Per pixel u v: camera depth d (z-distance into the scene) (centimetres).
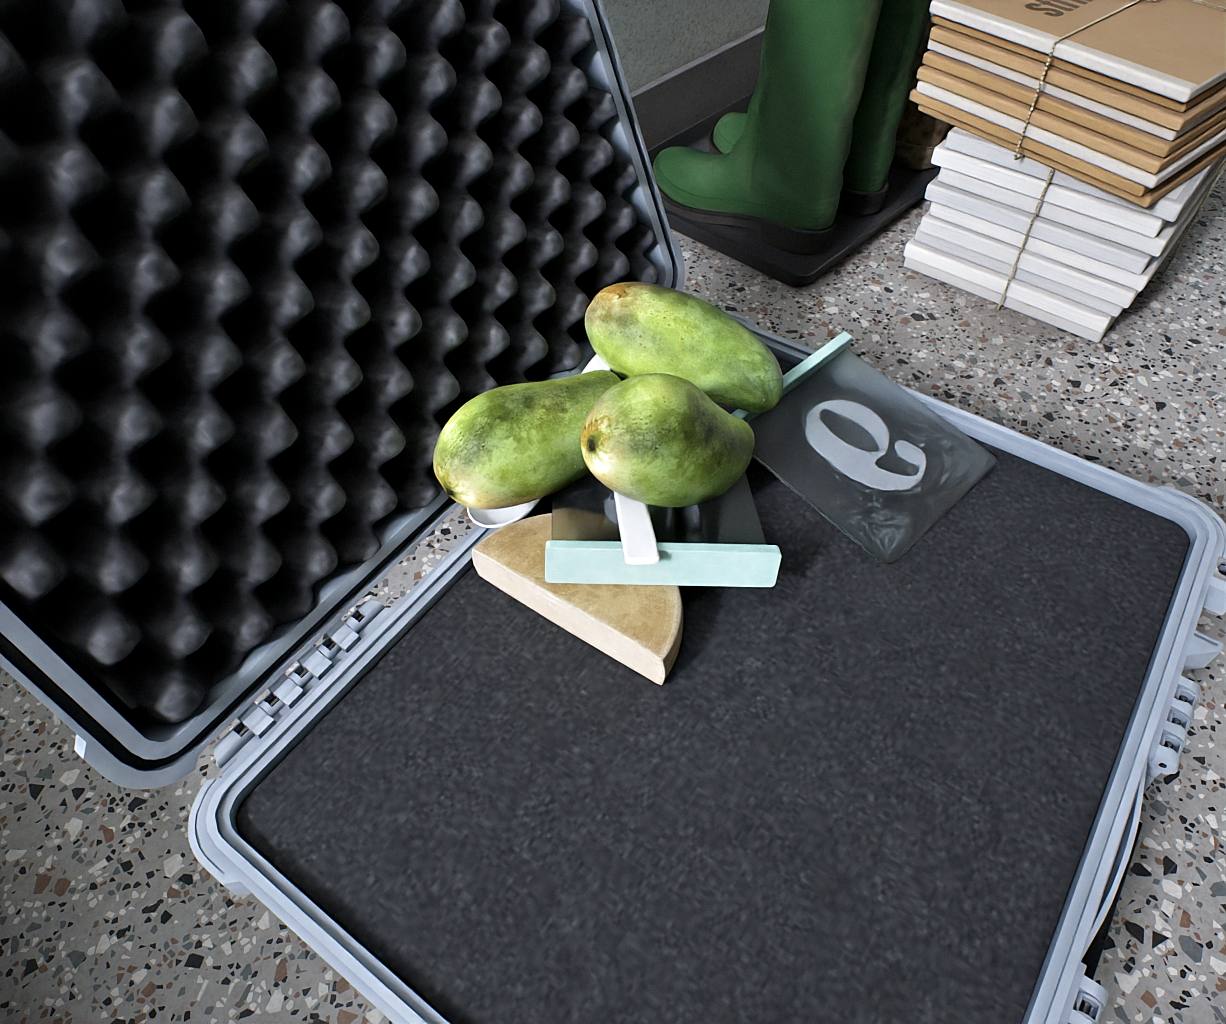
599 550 47.8
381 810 44.4
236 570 45.2
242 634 45.2
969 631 50.3
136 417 39.1
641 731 46.9
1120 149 73.3
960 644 49.7
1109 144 73.8
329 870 42.5
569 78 55.6
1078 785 44.2
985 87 80.4
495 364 58.7
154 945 54.6
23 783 61.8
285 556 47.6
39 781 61.9
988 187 86.5
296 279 44.3
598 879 42.0
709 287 97.5
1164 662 47.9
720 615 51.5
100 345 38.7
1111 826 42.1
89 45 36.1
